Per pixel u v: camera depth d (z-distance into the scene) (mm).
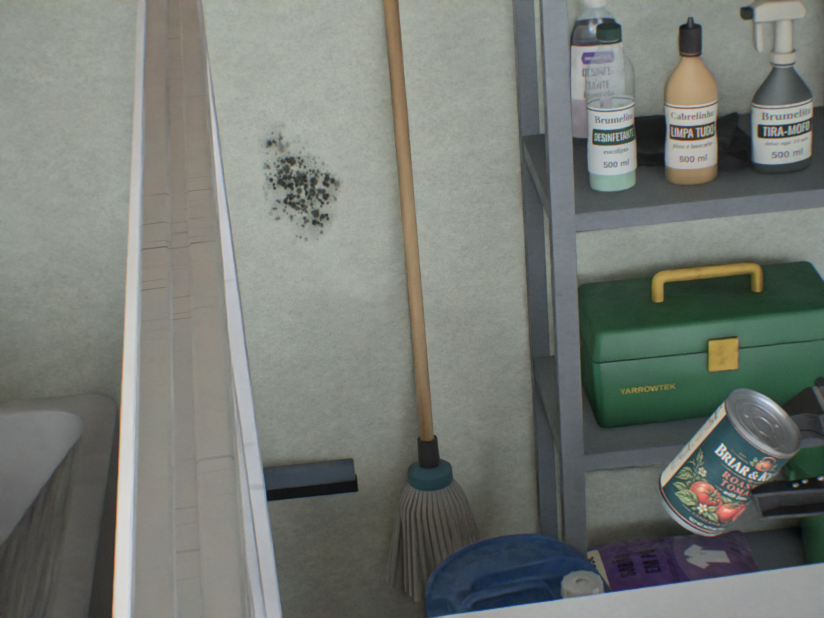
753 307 2572
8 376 2773
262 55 2581
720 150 2491
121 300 2733
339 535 2952
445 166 2680
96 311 2737
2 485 2014
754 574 1750
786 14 2361
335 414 2851
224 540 645
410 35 2586
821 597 1708
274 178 2666
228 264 1495
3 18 2526
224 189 1465
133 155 1017
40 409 1983
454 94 2631
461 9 2575
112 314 2742
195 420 730
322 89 2611
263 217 2692
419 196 2698
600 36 2349
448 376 2838
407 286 2684
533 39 2598
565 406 2502
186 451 723
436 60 2606
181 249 912
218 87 2597
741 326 2548
